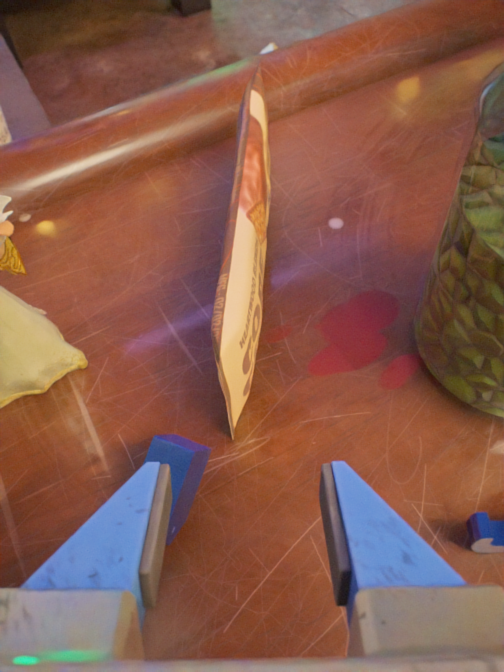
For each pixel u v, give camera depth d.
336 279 0.283
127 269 0.292
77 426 0.242
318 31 2.446
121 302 0.280
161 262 0.294
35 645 0.072
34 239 0.307
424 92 0.370
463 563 0.205
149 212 0.315
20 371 0.228
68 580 0.083
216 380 0.252
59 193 0.319
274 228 0.304
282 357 0.258
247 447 0.234
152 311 0.276
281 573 0.205
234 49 2.388
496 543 0.197
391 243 0.295
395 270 0.285
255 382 0.251
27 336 0.221
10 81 0.703
